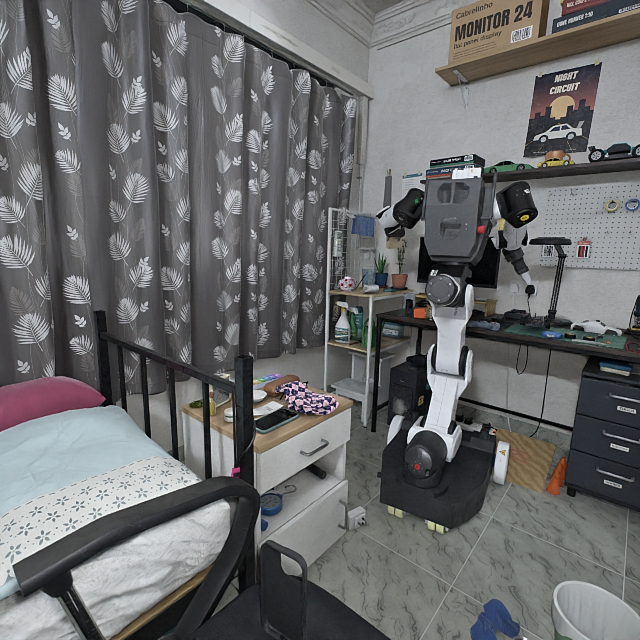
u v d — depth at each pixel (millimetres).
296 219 2212
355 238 2869
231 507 1145
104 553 755
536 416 2280
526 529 1538
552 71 2014
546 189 2099
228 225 1891
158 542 801
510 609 1191
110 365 1538
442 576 1306
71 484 784
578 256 2016
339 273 2667
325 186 2402
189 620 628
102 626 715
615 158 1777
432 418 1724
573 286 2076
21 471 822
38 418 1063
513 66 2080
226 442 1117
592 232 1973
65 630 663
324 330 2578
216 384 971
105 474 824
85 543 471
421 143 2523
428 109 2464
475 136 2301
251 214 1987
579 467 1688
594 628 1003
